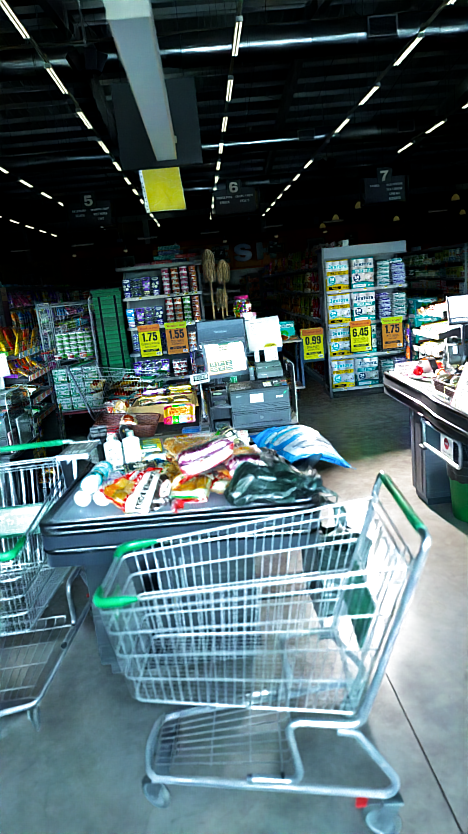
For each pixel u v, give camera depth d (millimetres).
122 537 2211
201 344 4348
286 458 2677
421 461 4163
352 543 2510
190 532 2201
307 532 2185
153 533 2205
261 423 4199
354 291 7753
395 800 1734
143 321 7706
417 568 1540
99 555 2236
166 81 3206
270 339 4611
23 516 2873
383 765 1706
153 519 2183
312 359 8111
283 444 2814
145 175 3361
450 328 4818
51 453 5470
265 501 2283
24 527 2867
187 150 3291
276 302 13769
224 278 7267
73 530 2205
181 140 3278
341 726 1697
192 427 3507
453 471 3818
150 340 7693
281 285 12905
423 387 4027
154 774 1879
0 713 2246
